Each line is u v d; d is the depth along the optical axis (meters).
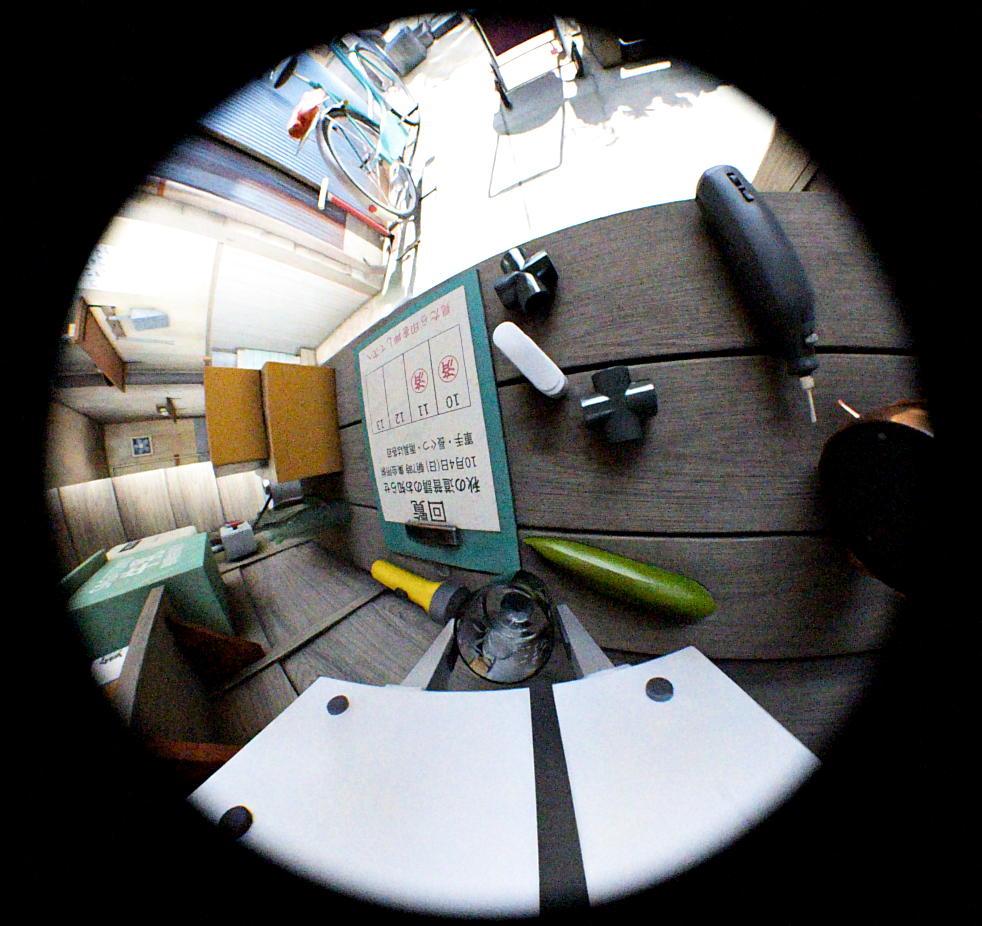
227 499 0.592
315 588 0.367
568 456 0.190
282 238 0.647
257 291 0.847
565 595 0.211
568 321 0.170
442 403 0.237
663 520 0.158
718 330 0.116
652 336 0.141
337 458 0.368
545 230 0.716
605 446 0.174
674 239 0.114
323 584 0.381
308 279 0.922
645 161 0.453
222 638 0.154
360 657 0.225
